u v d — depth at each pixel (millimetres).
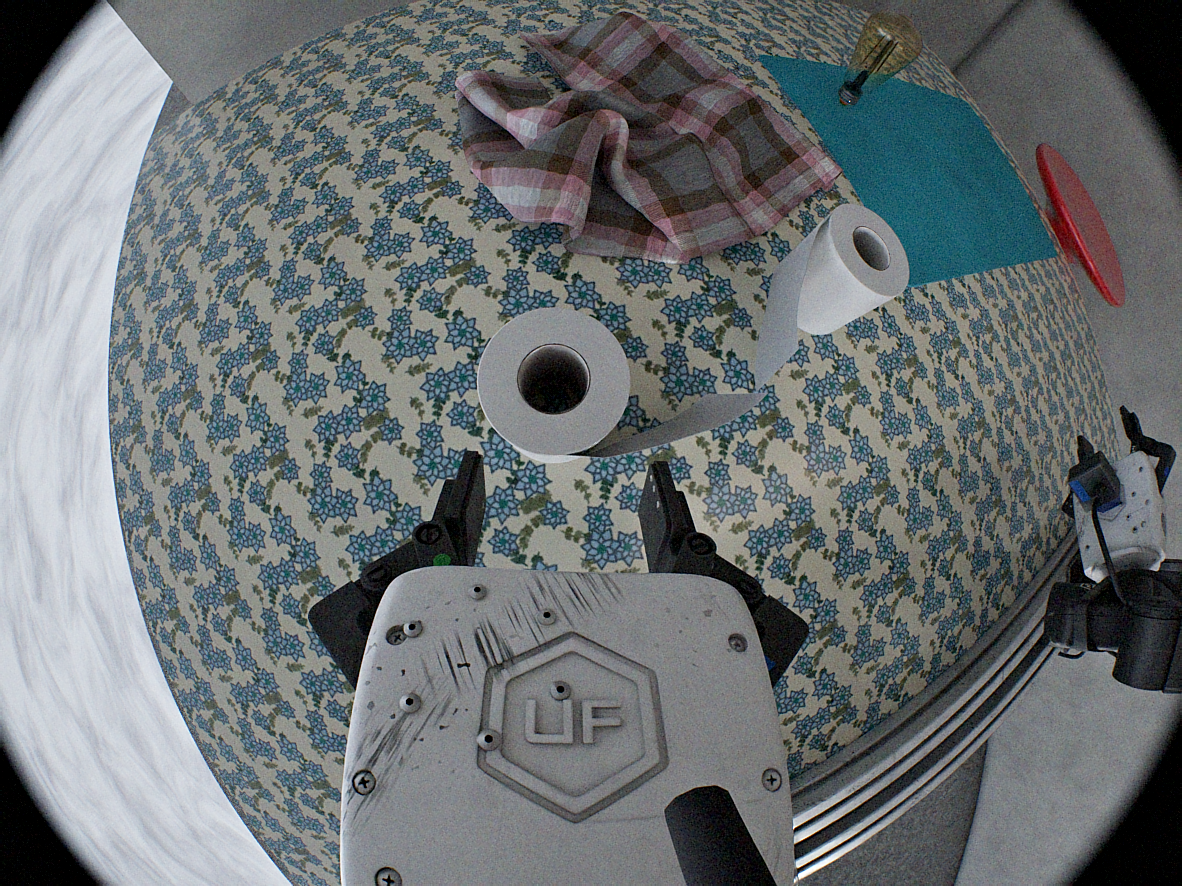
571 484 257
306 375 250
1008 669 230
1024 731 820
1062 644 155
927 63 372
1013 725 889
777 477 268
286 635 230
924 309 296
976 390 295
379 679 73
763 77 312
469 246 267
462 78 255
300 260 257
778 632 113
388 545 244
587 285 270
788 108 309
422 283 262
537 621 89
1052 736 668
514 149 270
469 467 151
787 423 272
